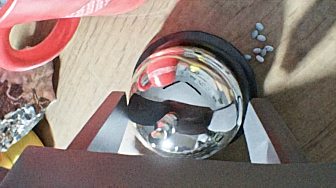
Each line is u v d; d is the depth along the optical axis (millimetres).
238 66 131
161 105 110
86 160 57
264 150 90
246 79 132
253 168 55
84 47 169
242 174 53
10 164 197
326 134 130
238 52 129
